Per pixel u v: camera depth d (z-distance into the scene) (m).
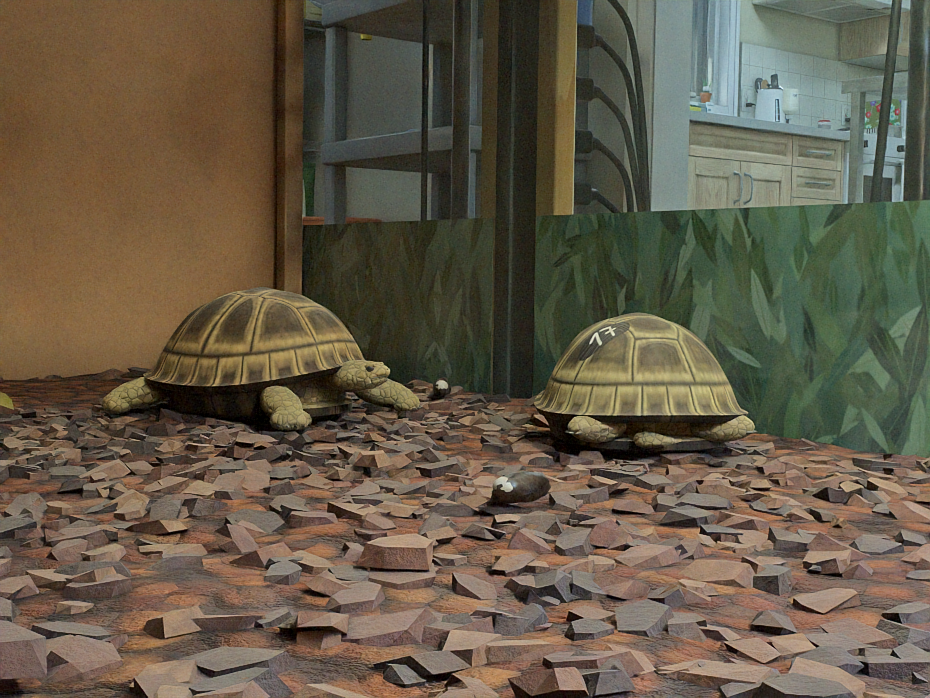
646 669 0.297
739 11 6.256
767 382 0.757
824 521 0.479
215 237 1.154
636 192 1.032
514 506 0.497
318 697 0.273
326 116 3.184
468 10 1.124
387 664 0.296
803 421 0.737
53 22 1.048
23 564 0.391
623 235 0.851
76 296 1.075
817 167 5.794
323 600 0.360
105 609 0.347
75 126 1.065
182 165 1.129
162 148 1.116
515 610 0.359
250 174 1.172
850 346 0.709
